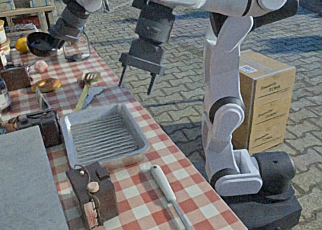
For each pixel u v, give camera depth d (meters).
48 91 1.172
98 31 4.634
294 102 2.528
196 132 2.212
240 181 1.318
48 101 1.109
